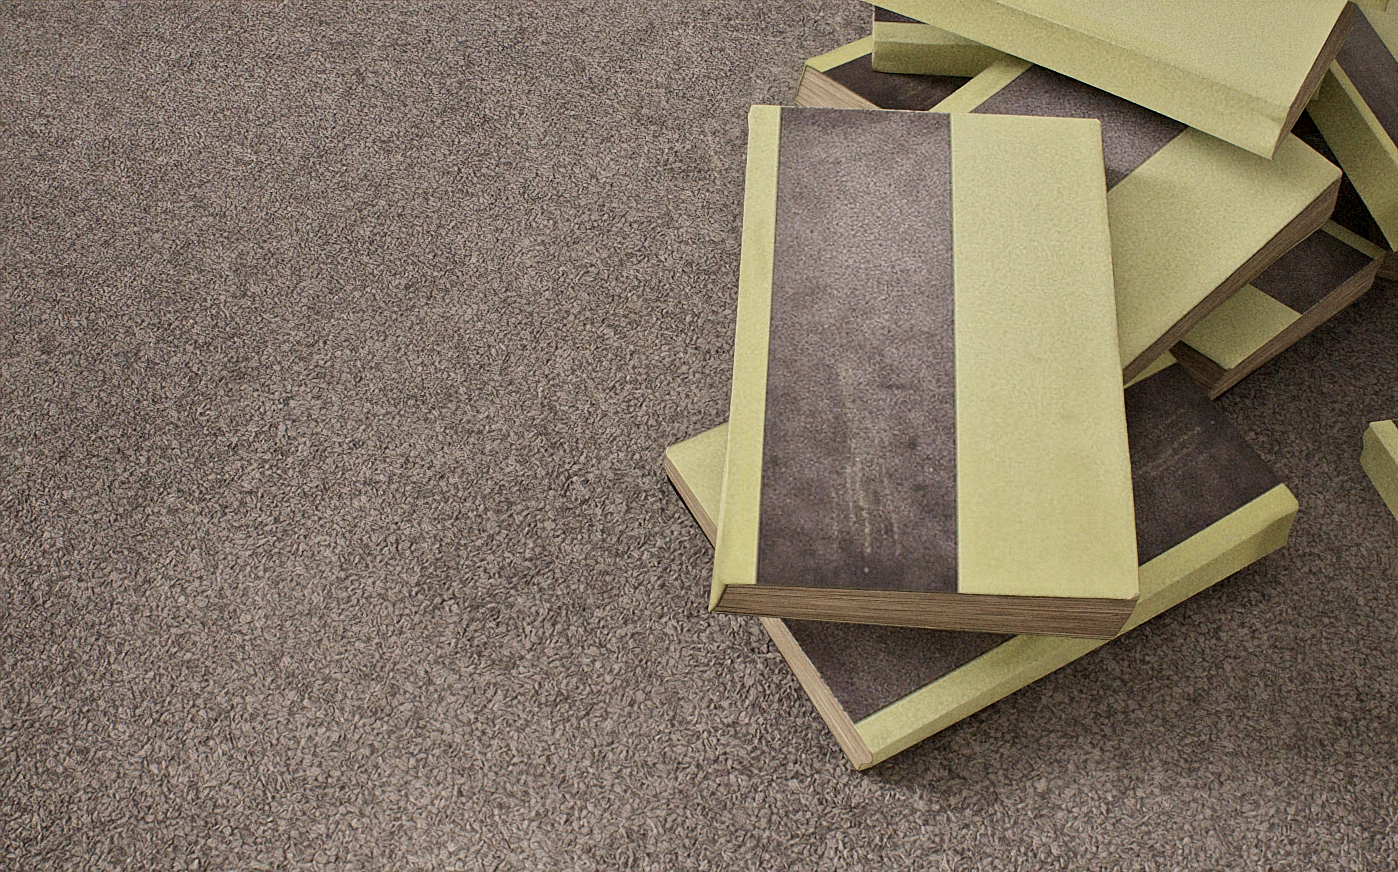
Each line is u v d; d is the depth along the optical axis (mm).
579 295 592
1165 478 492
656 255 612
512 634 475
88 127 656
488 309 583
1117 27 504
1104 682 474
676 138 670
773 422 450
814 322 467
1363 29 631
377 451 527
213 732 442
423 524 505
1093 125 502
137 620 469
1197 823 439
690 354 571
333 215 619
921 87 579
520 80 697
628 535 507
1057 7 510
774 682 468
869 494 437
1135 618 477
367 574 488
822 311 469
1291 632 492
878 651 449
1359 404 574
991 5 512
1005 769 450
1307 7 528
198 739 440
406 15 734
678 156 661
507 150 657
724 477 458
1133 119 526
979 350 461
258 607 476
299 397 543
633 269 605
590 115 680
